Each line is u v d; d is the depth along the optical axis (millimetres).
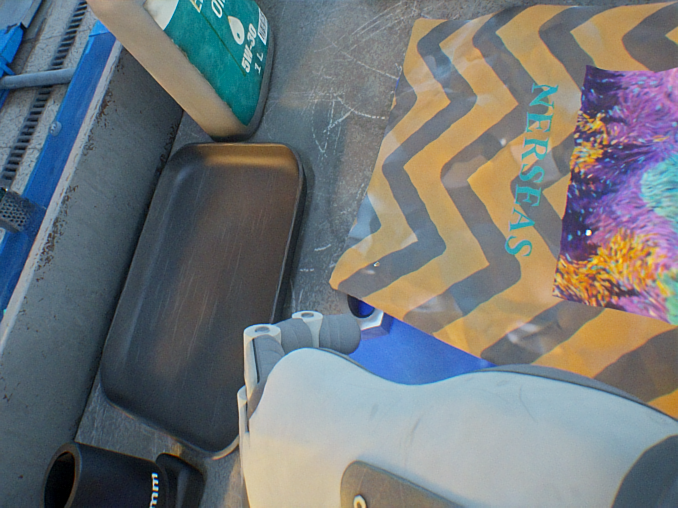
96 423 403
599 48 294
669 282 228
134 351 405
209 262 398
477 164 306
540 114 293
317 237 355
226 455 310
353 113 381
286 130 414
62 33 2952
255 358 143
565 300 255
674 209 237
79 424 413
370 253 305
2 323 371
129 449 374
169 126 487
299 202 354
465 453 85
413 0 393
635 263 238
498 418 85
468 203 301
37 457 384
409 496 88
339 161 371
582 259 258
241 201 405
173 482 311
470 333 267
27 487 378
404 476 91
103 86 431
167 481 307
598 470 75
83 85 2248
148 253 435
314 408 108
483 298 271
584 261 257
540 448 80
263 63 438
